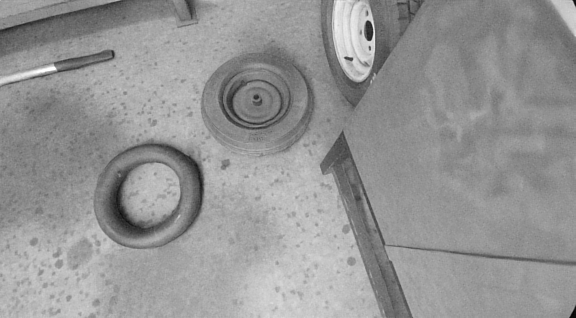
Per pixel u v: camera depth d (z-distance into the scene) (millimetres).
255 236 828
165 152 843
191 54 1029
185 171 824
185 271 799
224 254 813
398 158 369
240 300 774
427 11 247
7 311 766
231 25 1069
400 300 770
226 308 768
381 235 525
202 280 791
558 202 176
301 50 1030
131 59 1025
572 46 144
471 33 208
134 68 1013
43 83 997
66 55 1034
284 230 833
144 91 983
